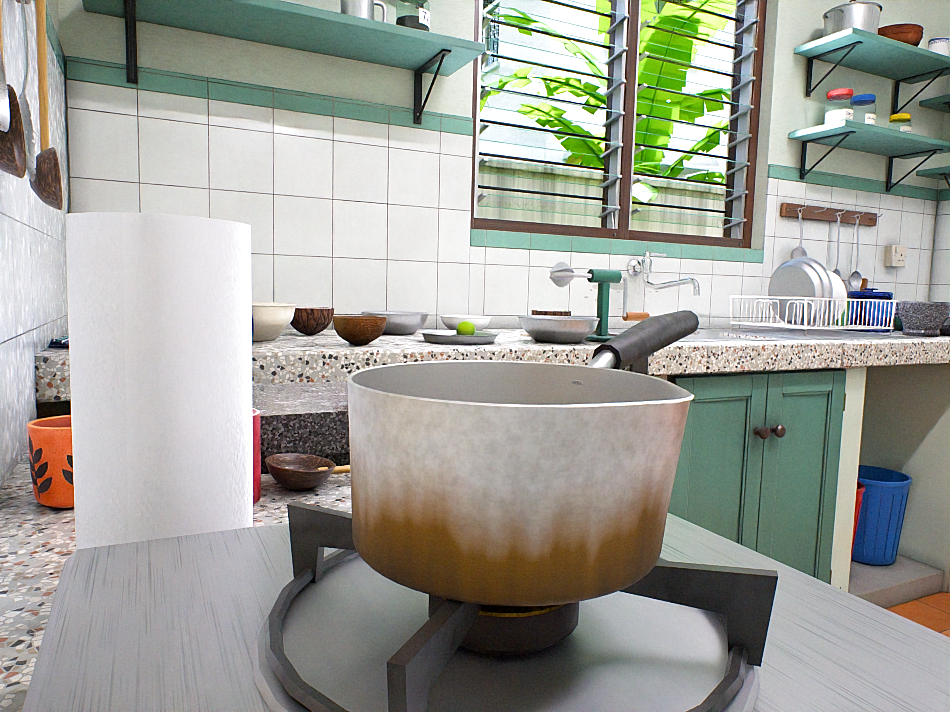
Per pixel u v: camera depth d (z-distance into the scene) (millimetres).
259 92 1643
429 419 231
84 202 1504
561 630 278
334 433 865
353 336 1302
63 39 1464
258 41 1619
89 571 346
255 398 944
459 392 357
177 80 1561
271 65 1659
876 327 2163
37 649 428
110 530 454
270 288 1702
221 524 480
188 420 453
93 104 1493
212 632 289
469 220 1929
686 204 5005
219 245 462
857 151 2659
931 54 2428
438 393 352
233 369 482
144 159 1548
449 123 1871
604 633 295
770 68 2429
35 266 1019
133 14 1462
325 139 1726
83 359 450
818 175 2557
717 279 2381
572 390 351
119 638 282
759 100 2466
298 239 1721
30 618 467
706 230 5118
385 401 242
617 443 234
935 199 2899
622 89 2201
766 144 2451
